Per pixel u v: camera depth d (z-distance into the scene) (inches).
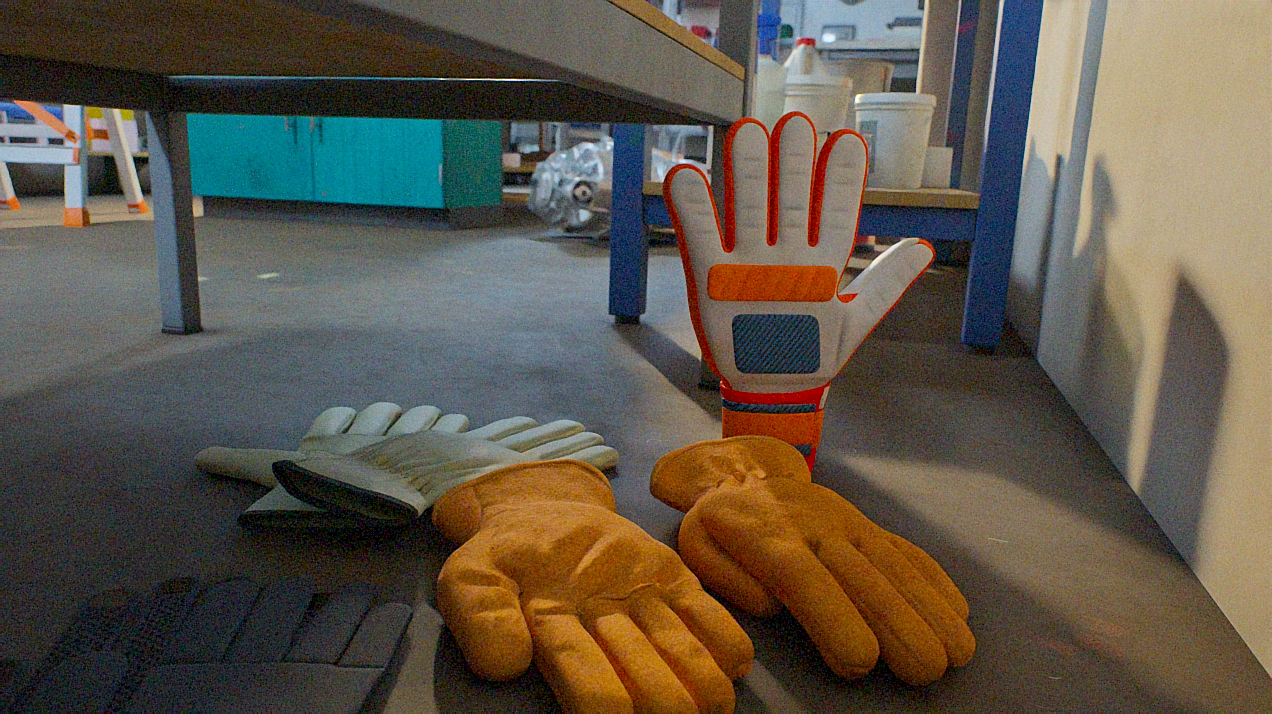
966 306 44.58
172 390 32.63
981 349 44.52
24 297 51.23
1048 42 50.50
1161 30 27.50
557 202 95.65
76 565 18.75
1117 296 29.66
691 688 13.91
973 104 88.66
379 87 37.12
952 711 14.75
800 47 72.40
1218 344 20.25
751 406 24.63
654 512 22.77
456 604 15.91
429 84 36.47
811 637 15.75
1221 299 20.34
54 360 36.52
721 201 33.90
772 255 24.05
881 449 28.69
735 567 17.93
